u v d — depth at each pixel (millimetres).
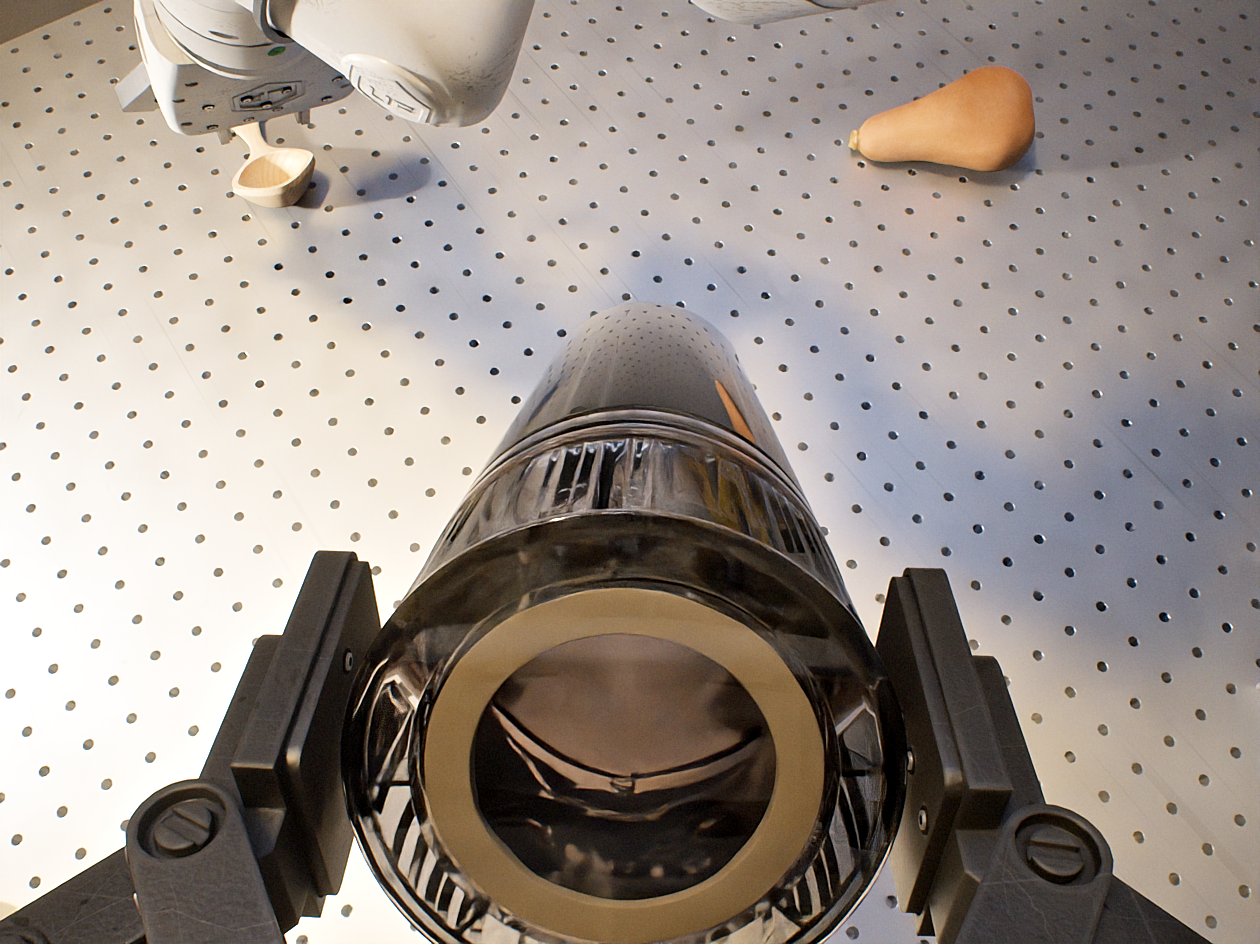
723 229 709
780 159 737
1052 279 693
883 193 724
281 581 602
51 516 613
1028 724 562
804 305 682
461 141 743
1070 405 650
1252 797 545
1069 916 108
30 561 600
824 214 715
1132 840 536
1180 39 795
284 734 122
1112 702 568
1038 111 760
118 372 657
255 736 121
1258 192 728
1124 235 710
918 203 720
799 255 700
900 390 654
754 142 744
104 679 570
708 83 769
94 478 624
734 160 736
